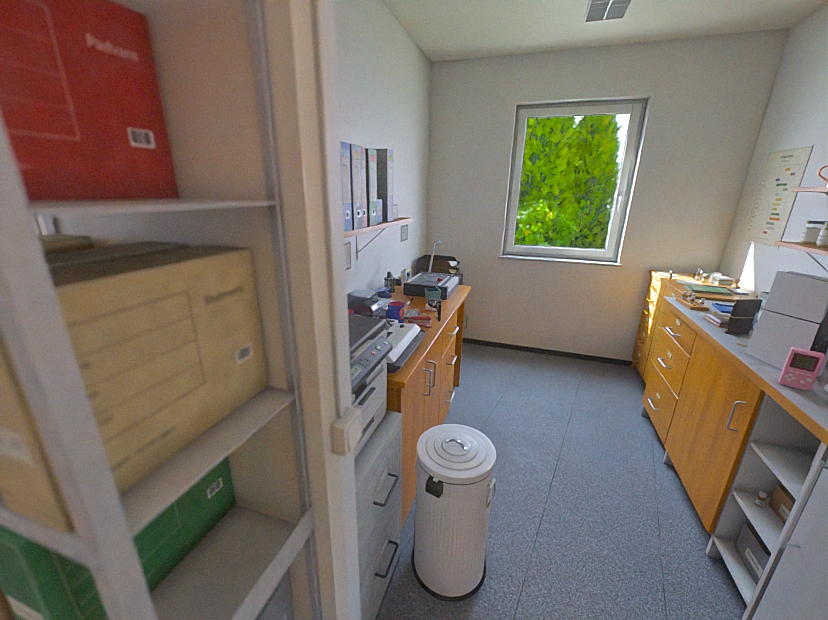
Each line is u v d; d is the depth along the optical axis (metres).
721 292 2.310
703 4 2.100
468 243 3.482
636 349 3.157
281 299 0.631
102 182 0.518
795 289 1.336
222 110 0.562
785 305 1.374
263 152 0.557
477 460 1.300
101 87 0.503
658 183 2.859
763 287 2.336
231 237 0.631
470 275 3.569
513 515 1.784
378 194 1.785
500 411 2.623
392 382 1.341
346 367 0.767
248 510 0.838
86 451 0.344
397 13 2.261
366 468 1.069
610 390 2.923
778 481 1.415
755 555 1.389
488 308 3.611
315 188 0.585
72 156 0.481
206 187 0.616
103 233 0.733
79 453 0.339
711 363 1.711
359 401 1.064
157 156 0.587
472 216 3.394
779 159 2.321
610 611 1.381
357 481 1.021
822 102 2.023
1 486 0.413
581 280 3.255
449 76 3.107
